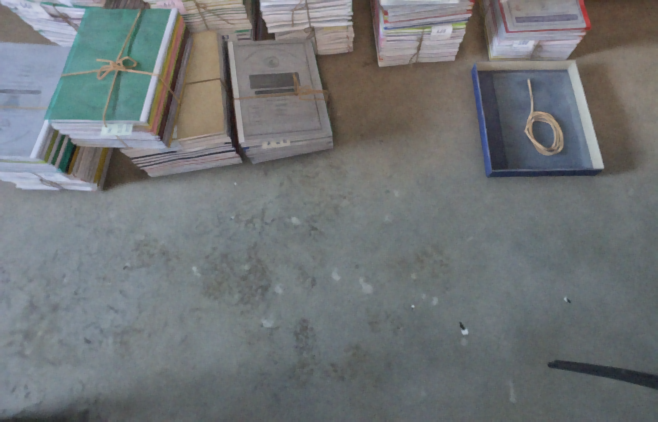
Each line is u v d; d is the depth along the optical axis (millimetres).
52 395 814
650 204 906
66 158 855
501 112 1006
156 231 932
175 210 950
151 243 922
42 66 869
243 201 951
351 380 800
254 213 938
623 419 757
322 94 948
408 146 986
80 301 880
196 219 939
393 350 817
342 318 844
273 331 840
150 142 814
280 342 832
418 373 800
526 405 770
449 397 781
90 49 817
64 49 881
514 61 1018
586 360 794
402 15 920
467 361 804
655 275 848
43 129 802
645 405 765
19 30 1174
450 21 950
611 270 856
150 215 948
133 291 884
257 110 895
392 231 908
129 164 1000
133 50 808
